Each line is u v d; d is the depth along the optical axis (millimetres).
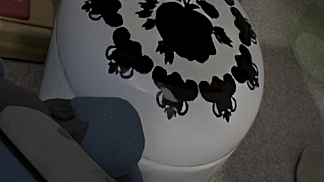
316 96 360
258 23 379
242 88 177
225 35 186
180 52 170
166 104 158
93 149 89
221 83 172
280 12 401
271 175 296
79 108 91
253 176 289
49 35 250
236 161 290
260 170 294
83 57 160
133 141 93
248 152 298
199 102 163
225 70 176
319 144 331
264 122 319
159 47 166
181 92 162
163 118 157
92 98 95
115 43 161
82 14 166
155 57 164
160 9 177
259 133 312
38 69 264
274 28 385
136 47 163
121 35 163
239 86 176
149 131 158
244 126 177
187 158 166
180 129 159
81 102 92
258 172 293
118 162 93
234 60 181
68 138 53
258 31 373
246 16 205
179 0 185
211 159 173
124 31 164
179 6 183
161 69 162
